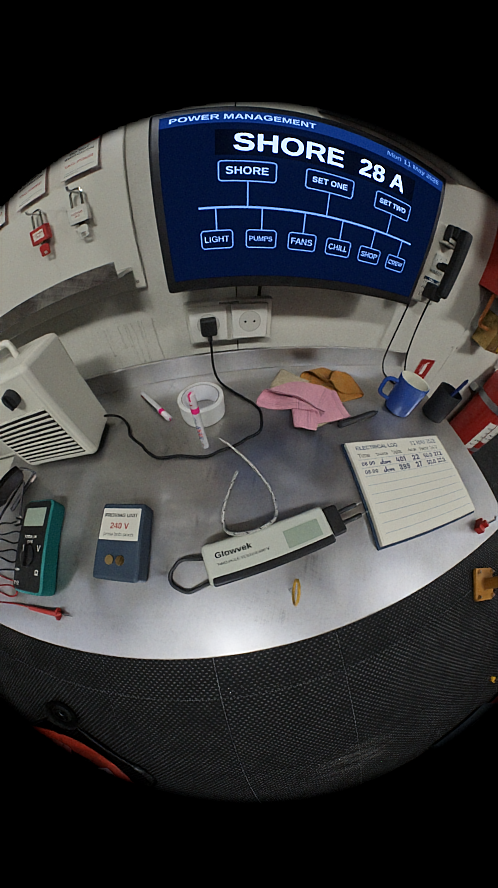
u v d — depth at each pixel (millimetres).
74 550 271
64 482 342
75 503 319
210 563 251
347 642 715
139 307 363
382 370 568
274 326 473
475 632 582
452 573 838
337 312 454
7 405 189
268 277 285
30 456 314
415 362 631
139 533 267
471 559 863
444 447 410
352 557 284
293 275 285
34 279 208
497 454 1356
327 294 411
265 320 424
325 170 128
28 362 188
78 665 550
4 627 506
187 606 244
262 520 320
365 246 237
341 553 288
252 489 350
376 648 678
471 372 704
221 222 198
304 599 252
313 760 309
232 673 648
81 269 243
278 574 273
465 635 595
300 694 580
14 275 173
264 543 268
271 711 531
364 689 556
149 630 219
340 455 391
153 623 225
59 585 233
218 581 238
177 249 220
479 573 762
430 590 807
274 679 632
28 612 189
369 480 346
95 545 281
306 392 464
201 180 137
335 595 253
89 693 464
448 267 253
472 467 376
